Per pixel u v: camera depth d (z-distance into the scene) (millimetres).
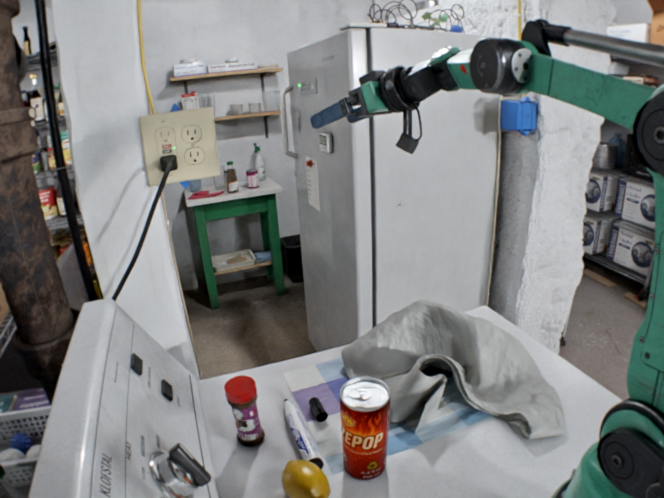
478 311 790
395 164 1271
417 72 437
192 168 708
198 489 392
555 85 294
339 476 458
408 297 1468
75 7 548
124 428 357
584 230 2813
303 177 1734
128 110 643
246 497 431
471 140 1340
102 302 527
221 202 2521
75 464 268
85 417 320
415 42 1154
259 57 2639
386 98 471
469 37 1207
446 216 1407
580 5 1112
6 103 508
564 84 284
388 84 459
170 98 2533
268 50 2643
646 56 233
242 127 2768
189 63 2372
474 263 1529
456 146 1327
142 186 696
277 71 2584
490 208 1468
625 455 206
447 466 457
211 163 717
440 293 1517
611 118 246
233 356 2229
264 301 2809
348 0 2693
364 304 1410
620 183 2481
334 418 551
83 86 601
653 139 173
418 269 1441
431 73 436
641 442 195
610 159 2550
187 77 2349
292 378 638
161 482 338
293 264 2971
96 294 815
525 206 1392
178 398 515
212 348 2306
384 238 1348
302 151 1682
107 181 670
